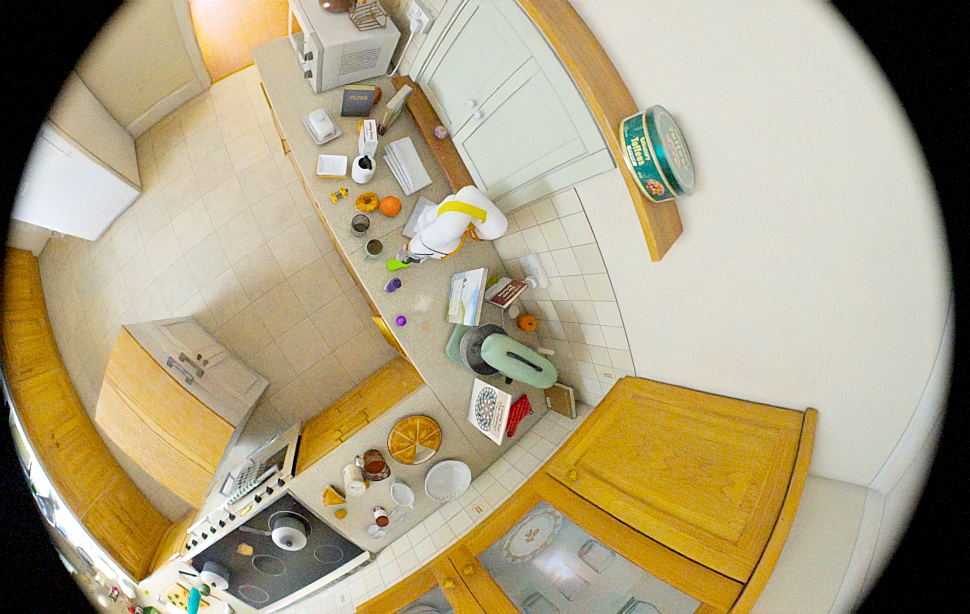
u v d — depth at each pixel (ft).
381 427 3.525
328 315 5.697
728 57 0.724
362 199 3.105
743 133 1.010
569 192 2.564
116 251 2.655
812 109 0.461
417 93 3.125
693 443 2.027
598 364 3.805
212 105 3.443
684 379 2.629
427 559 3.145
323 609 2.496
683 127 1.348
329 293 5.674
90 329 2.230
